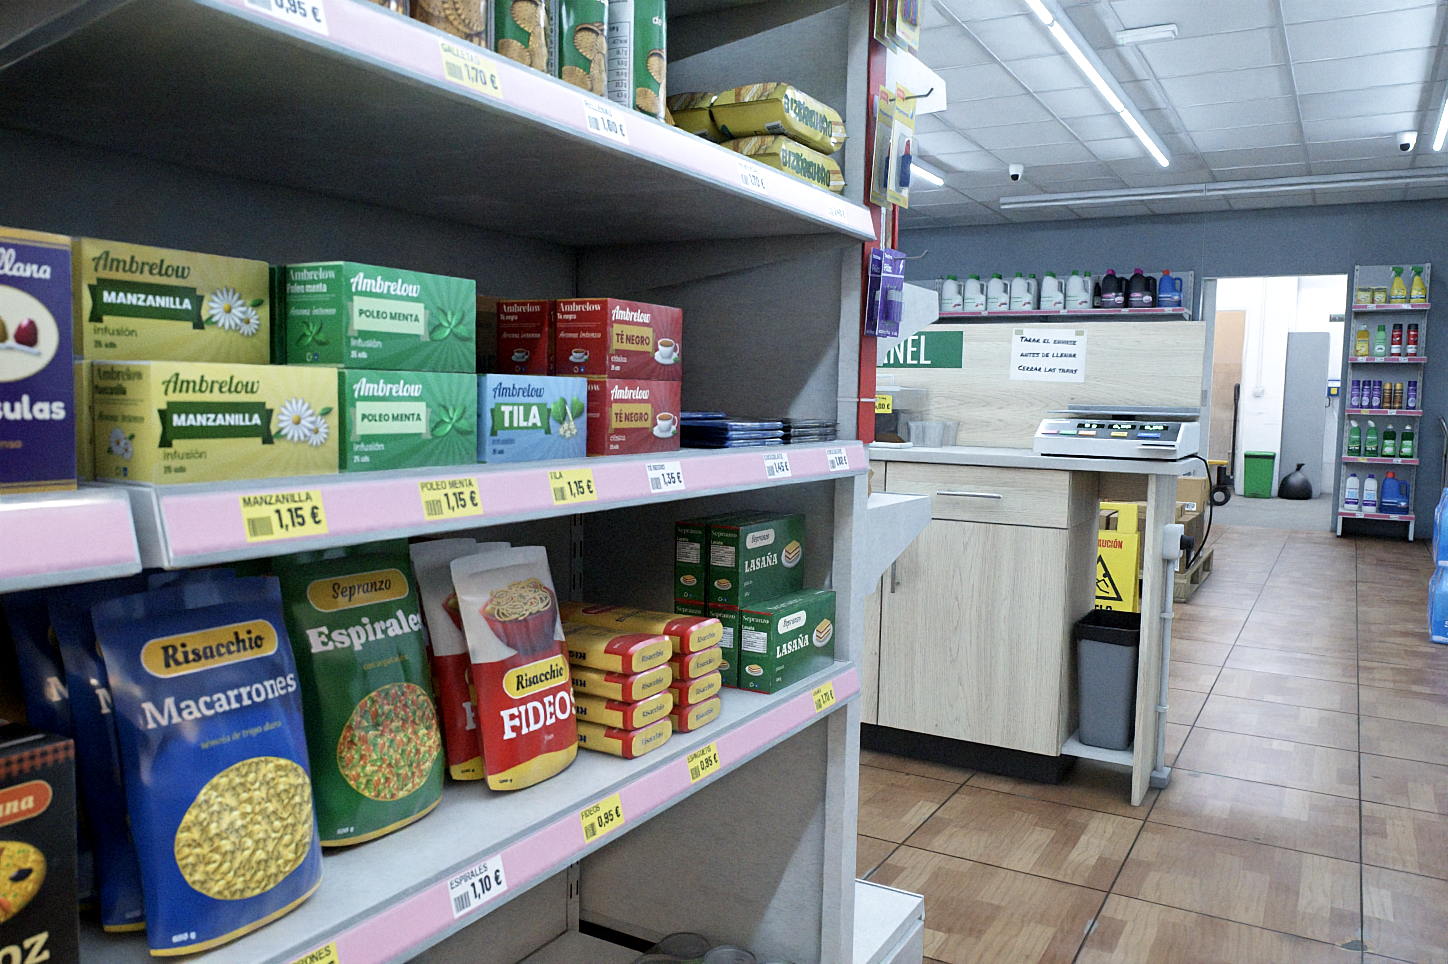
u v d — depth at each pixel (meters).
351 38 0.687
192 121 0.917
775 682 1.331
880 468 2.993
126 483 0.639
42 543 0.544
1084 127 6.418
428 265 1.413
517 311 1.030
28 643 0.727
